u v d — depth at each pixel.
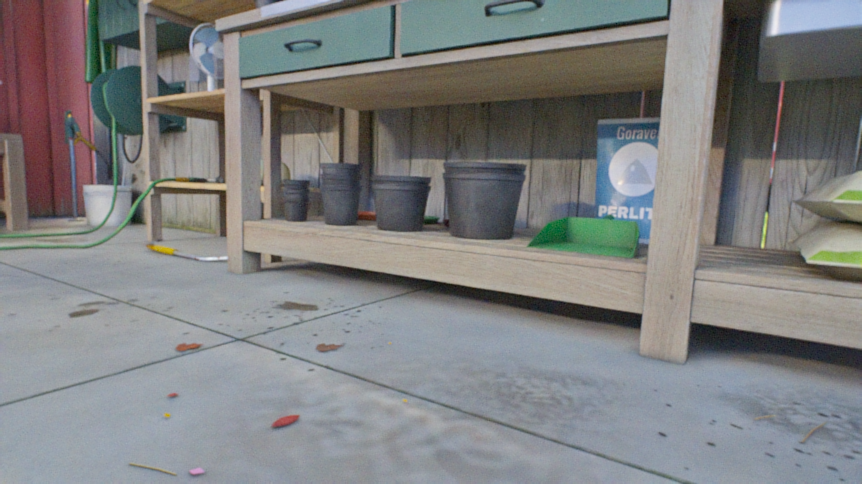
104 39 2.998
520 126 1.901
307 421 0.710
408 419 0.727
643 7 0.981
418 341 1.093
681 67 0.960
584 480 0.589
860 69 1.111
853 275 0.903
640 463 0.631
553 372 0.936
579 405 0.795
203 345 1.016
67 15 3.808
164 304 1.331
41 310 1.231
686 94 0.959
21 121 3.635
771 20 0.911
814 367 1.017
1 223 3.237
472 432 0.695
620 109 1.695
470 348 1.058
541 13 1.095
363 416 0.731
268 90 1.798
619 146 1.522
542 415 0.755
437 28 1.245
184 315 1.232
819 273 0.999
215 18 2.613
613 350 1.080
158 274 1.737
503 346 1.080
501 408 0.774
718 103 1.457
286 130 2.631
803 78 1.212
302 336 1.099
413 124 2.175
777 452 0.670
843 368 1.017
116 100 2.830
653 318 1.027
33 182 3.732
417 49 1.283
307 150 2.556
